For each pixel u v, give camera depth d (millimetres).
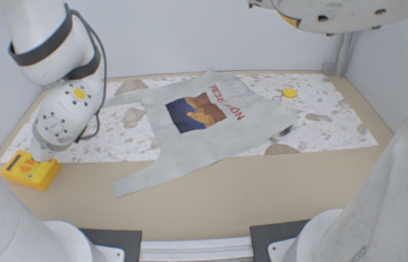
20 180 403
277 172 434
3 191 138
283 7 94
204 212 379
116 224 364
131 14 606
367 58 577
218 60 716
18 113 588
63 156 479
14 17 218
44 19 234
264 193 401
